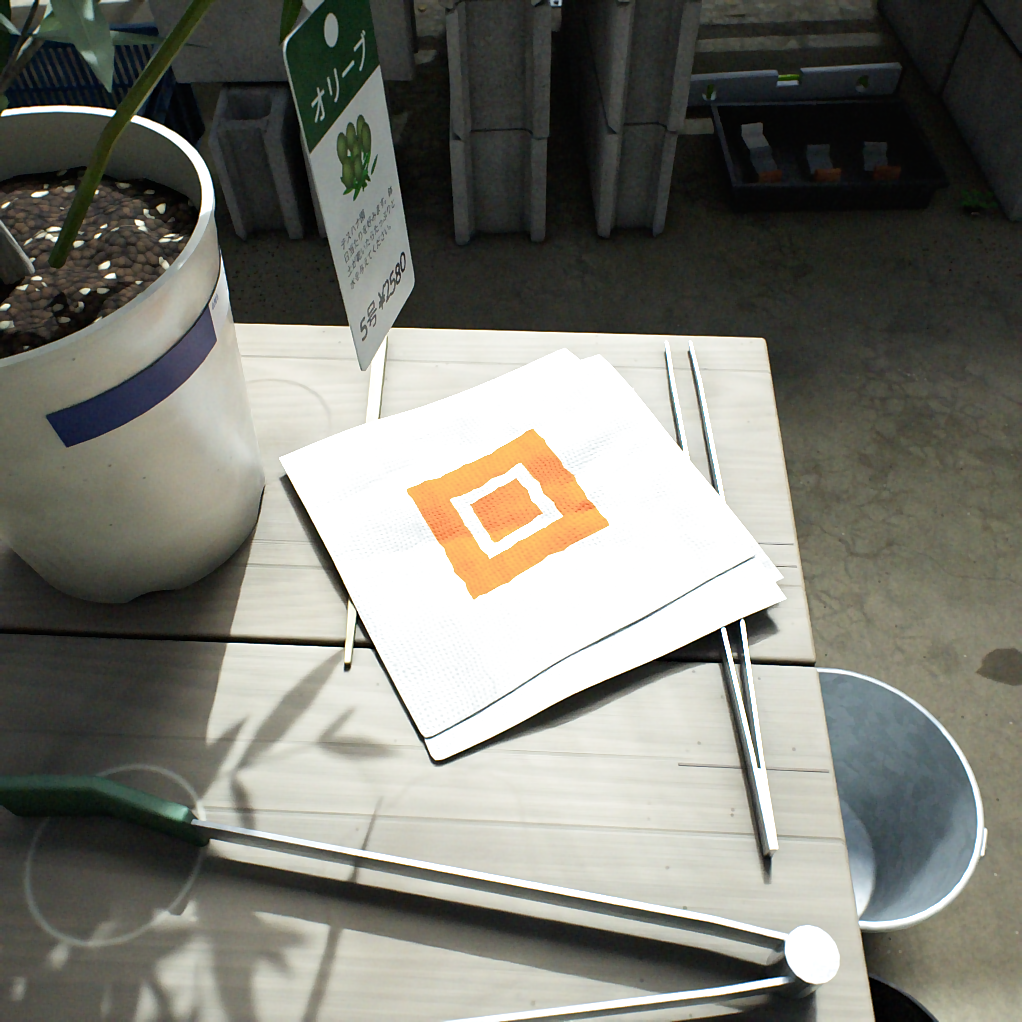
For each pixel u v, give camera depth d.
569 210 1.568
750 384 0.477
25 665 0.386
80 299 0.317
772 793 0.348
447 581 0.403
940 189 1.586
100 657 0.387
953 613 1.083
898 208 1.554
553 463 0.433
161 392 0.317
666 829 0.340
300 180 1.522
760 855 0.334
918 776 0.827
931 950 0.865
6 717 0.372
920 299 1.416
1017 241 1.498
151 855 0.338
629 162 1.433
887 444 1.241
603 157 1.403
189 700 0.375
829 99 1.767
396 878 0.331
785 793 0.348
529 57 1.285
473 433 0.455
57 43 1.585
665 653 0.374
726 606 0.383
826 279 1.448
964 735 0.992
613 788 0.350
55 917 0.325
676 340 0.498
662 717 0.367
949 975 0.852
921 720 0.800
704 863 0.333
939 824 0.797
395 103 1.783
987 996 0.841
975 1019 0.830
